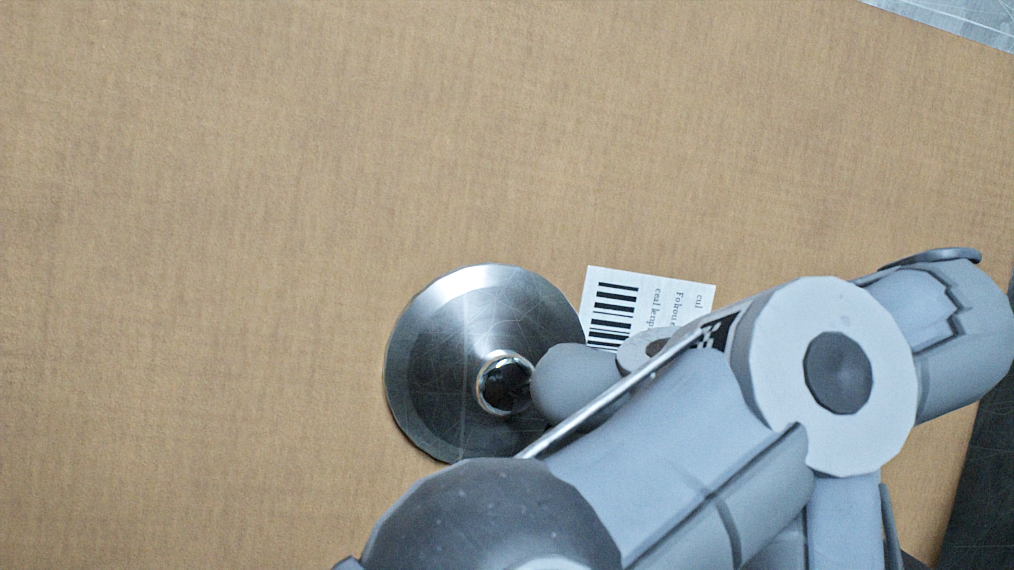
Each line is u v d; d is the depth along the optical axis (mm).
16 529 203
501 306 226
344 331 221
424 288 223
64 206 194
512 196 230
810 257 267
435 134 220
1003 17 281
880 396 103
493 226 230
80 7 188
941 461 302
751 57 247
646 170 242
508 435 234
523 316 229
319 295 217
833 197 265
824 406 99
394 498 234
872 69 262
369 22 209
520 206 231
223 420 215
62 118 191
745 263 259
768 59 249
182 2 195
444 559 80
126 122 195
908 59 266
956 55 272
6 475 200
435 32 215
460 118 221
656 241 247
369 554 89
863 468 99
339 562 90
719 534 90
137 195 199
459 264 228
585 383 178
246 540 222
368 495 232
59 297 197
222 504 219
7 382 196
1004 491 323
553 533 83
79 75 190
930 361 109
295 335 217
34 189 191
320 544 229
